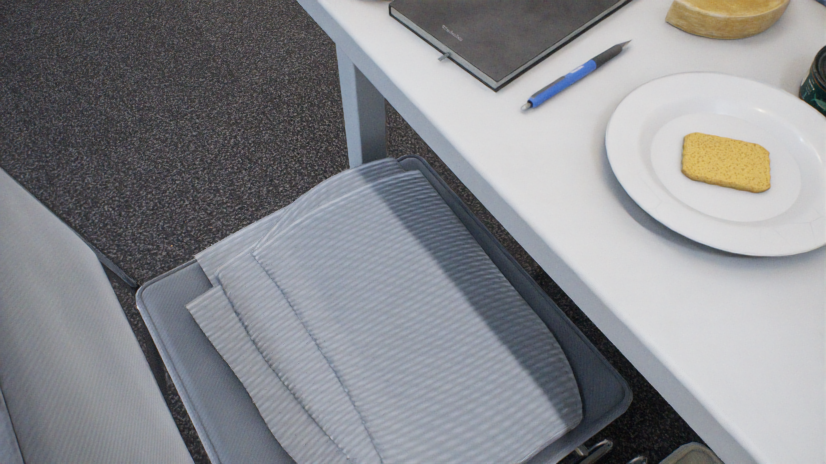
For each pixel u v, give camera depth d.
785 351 0.431
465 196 1.449
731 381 0.419
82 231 1.395
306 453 0.655
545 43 0.593
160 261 1.351
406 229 0.786
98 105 1.615
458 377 0.673
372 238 0.777
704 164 0.508
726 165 0.507
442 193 0.878
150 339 0.905
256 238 0.811
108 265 0.757
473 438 0.635
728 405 0.410
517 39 0.596
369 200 0.815
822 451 0.394
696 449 0.685
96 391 0.440
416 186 0.848
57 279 0.509
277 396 0.689
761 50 0.605
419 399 0.662
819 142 0.516
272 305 0.742
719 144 0.520
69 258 0.567
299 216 0.808
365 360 0.693
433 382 0.672
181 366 0.735
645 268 0.469
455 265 0.754
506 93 0.574
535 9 0.621
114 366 0.505
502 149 0.536
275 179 1.479
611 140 0.516
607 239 0.483
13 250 0.457
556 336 0.753
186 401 0.715
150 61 1.710
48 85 1.657
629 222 0.492
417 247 0.767
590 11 0.619
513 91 0.576
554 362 0.691
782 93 0.545
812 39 0.614
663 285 0.460
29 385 0.365
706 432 0.425
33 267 0.474
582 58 0.600
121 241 1.380
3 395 0.346
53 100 1.625
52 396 0.377
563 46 0.609
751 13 0.595
